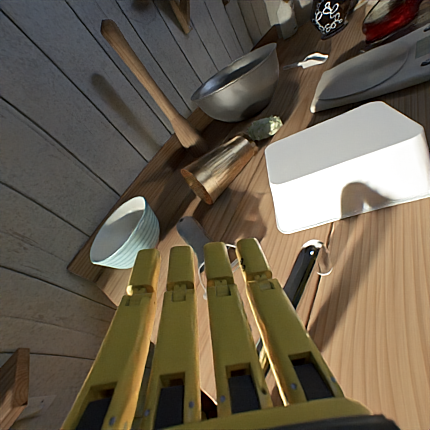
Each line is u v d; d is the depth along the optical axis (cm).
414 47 31.8
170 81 58.0
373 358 14.1
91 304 44.3
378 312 15.4
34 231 36.5
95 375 5.6
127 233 43.3
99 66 43.4
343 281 18.2
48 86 37.1
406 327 14.2
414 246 16.8
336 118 23.1
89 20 41.8
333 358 15.1
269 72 43.5
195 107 65.4
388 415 12.5
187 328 7.1
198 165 33.6
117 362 5.9
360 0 62.7
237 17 80.0
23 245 35.4
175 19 57.7
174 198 47.4
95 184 44.5
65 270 40.4
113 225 42.1
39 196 36.9
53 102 37.7
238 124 55.1
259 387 5.1
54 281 39.0
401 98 28.7
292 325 6.8
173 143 57.3
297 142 24.3
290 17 84.3
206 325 23.0
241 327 7.0
